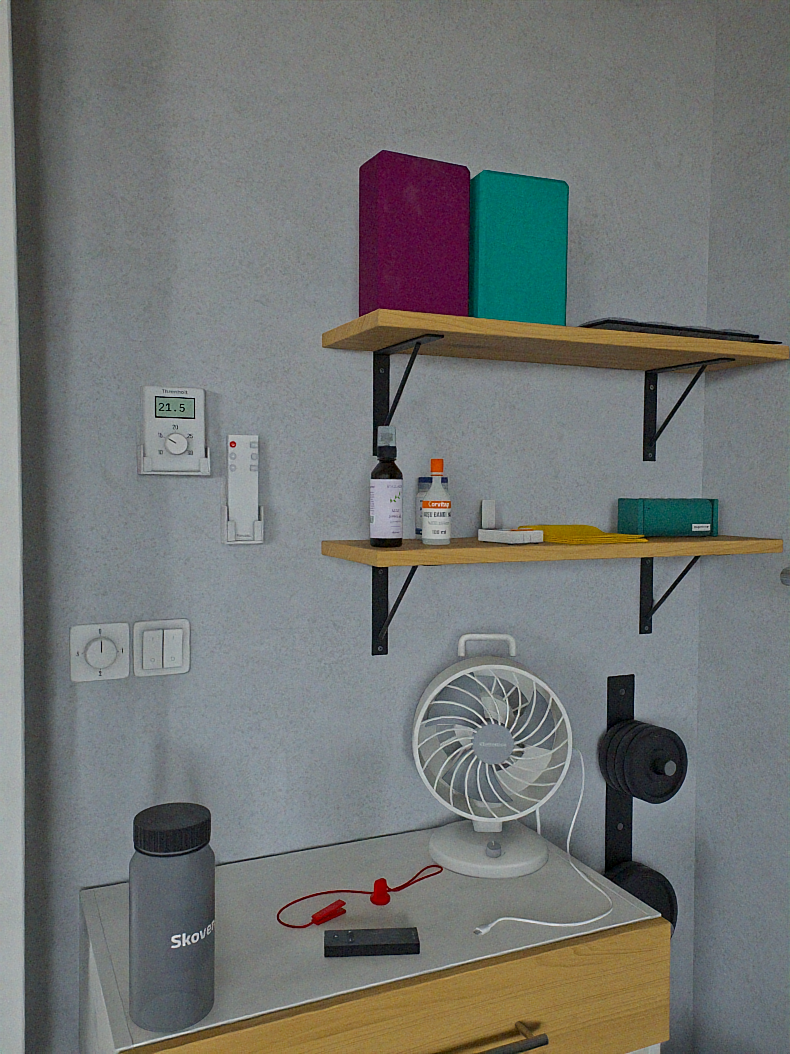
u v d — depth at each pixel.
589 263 1.575
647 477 1.651
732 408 1.635
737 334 1.449
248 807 1.364
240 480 1.308
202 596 1.319
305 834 1.405
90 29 1.221
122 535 1.268
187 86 1.277
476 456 1.500
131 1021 0.956
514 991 1.082
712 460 1.681
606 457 1.611
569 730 1.328
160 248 1.272
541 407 1.549
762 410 1.573
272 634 1.367
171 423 1.256
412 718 1.473
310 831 1.408
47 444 1.222
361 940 1.090
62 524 1.235
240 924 1.160
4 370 0.987
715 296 1.670
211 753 1.336
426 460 1.462
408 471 1.449
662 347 1.374
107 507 1.258
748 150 1.597
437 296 1.281
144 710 1.293
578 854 1.626
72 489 1.238
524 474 1.541
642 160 1.612
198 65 1.282
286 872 1.313
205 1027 0.947
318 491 1.387
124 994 1.005
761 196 1.571
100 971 1.051
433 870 1.322
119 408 1.259
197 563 1.314
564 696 1.598
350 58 1.375
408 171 1.251
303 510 1.378
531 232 1.339
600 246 1.583
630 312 1.617
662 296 1.645
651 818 1.693
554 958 1.104
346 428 1.401
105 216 1.239
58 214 1.215
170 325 1.282
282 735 1.381
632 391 1.628
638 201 1.612
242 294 1.323
